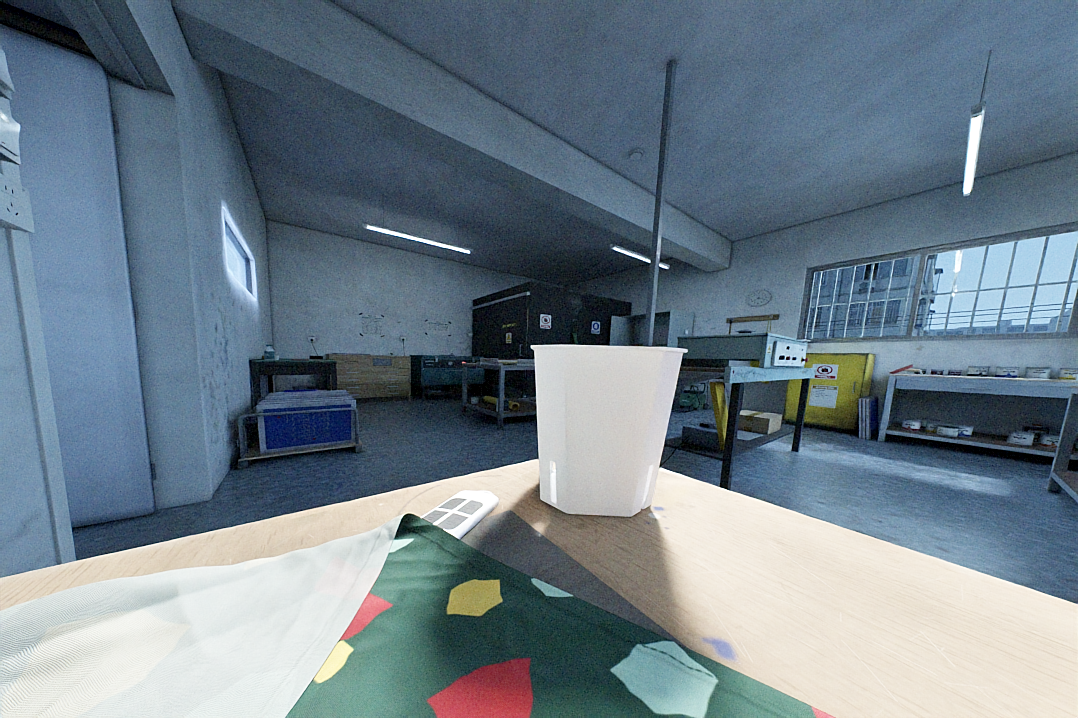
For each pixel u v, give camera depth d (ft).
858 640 0.373
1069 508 5.041
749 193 10.111
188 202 4.267
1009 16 4.871
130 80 3.687
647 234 10.754
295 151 8.598
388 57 5.445
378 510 0.654
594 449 0.624
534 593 0.428
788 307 12.588
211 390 4.899
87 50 4.195
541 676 0.316
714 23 5.083
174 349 4.169
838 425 10.324
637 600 0.427
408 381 14.977
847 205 10.701
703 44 5.422
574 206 8.924
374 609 0.394
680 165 8.767
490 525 0.603
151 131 3.837
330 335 14.869
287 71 4.873
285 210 12.194
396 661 0.328
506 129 6.929
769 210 11.189
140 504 4.038
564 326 15.636
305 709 0.282
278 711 0.277
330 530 0.576
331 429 6.700
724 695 0.303
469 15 5.059
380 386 14.255
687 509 0.695
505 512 0.656
